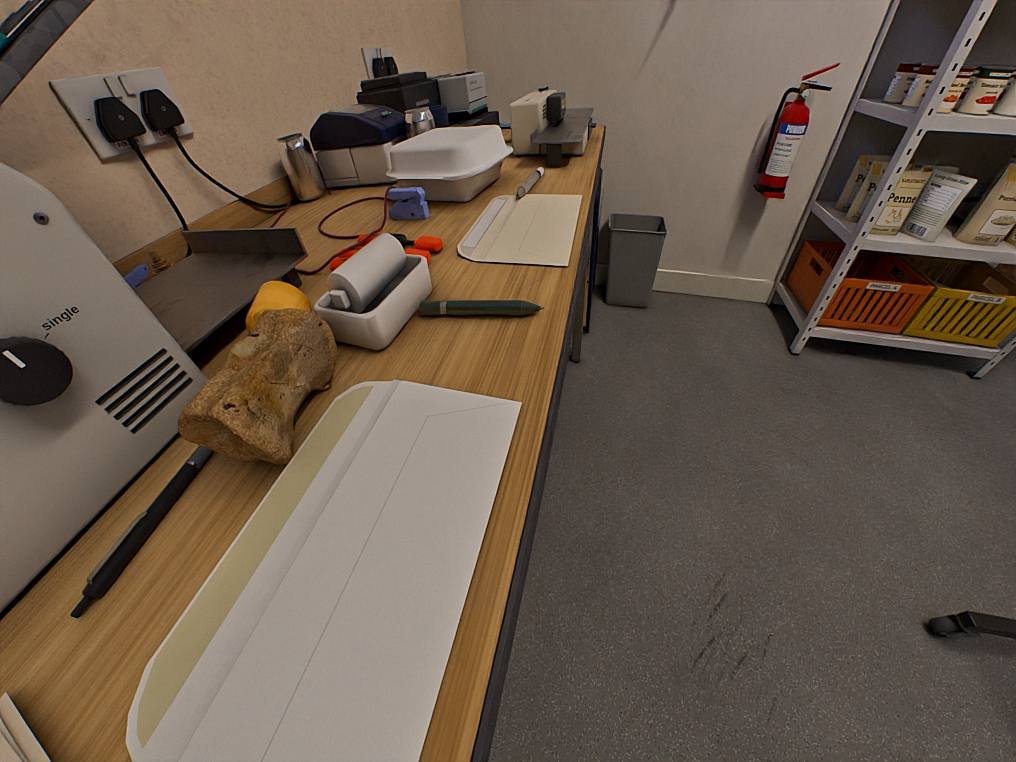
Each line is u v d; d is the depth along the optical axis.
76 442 0.172
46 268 0.153
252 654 0.132
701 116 1.297
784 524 0.923
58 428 0.164
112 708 0.121
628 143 1.447
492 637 0.136
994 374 1.198
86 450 0.176
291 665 0.129
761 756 0.605
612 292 1.728
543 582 0.900
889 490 0.943
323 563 0.159
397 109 0.739
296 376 0.216
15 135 0.311
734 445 1.129
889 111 0.927
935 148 1.097
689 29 1.138
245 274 0.353
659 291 1.835
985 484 0.908
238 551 0.165
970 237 0.967
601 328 1.650
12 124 0.308
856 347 1.394
